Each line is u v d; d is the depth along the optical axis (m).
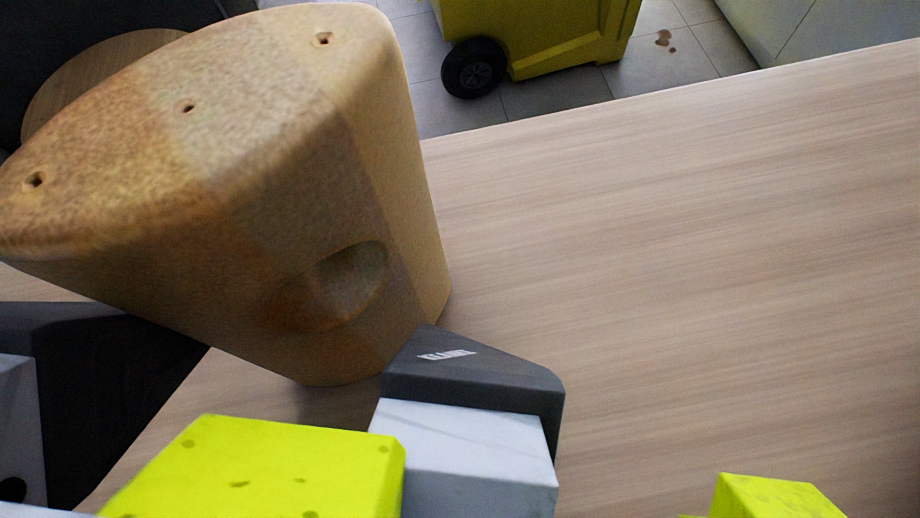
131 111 0.062
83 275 0.061
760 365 0.141
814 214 0.162
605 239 0.165
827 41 1.072
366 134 0.068
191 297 0.072
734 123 0.182
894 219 0.158
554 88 1.398
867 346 0.141
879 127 0.175
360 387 0.150
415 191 0.095
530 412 0.063
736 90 0.189
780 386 0.138
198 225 0.057
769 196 0.167
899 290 0.148
